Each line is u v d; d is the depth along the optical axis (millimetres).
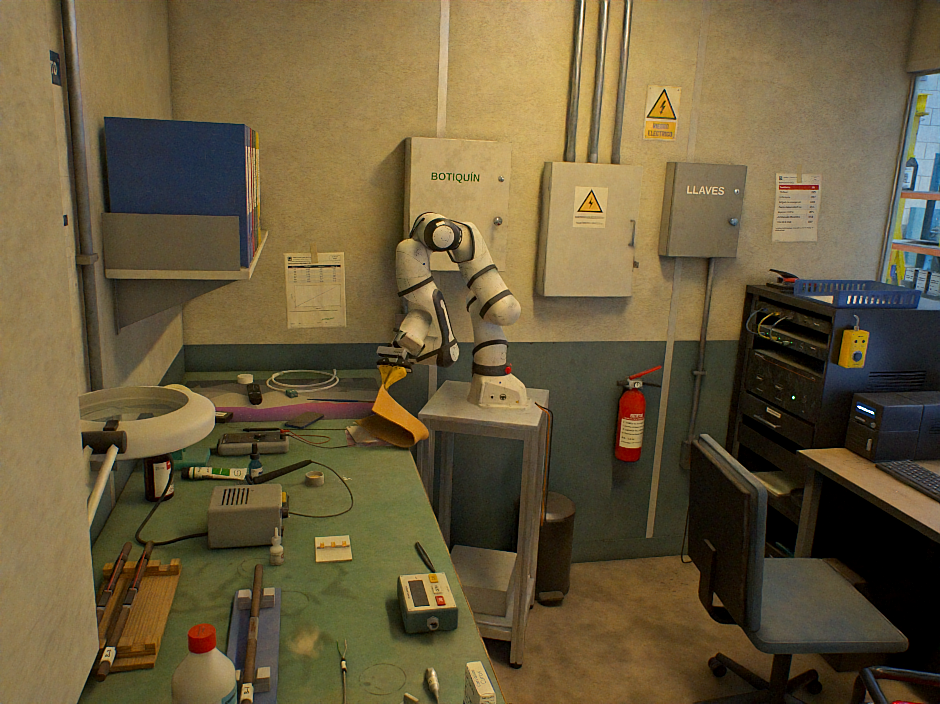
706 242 2971
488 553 2854
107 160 1609
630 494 3283
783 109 3007
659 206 2992
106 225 1604
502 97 2759
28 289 286
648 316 3098
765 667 2657
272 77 2577
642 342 3119
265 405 2404
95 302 1462
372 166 2719
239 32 2522
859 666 2643
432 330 2912
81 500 352
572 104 2771
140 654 1167
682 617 2936
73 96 1365
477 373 2539
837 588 2298
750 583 2025
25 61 285
